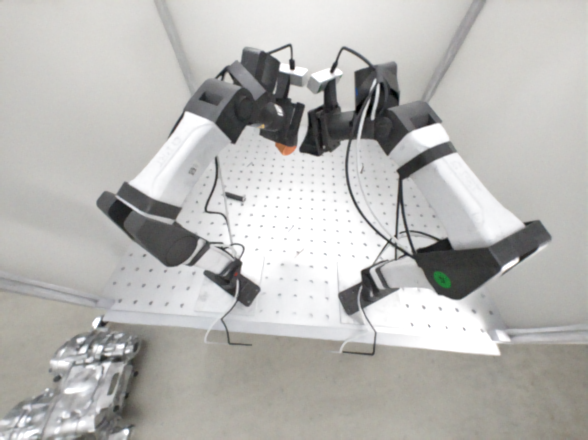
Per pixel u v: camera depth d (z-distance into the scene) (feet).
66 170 1.745
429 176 0.937
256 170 3.205
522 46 1.955
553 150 1.660
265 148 3.532
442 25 2.661
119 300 2.084
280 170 3.206
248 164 3.288
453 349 1.843
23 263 1.512
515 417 3.657
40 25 1.534
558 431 3.564
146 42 2.514
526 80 1.897
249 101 1.026
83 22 1.816
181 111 3.288
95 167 1.983
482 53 2.392
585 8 1.535
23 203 1.492
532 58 1.861
